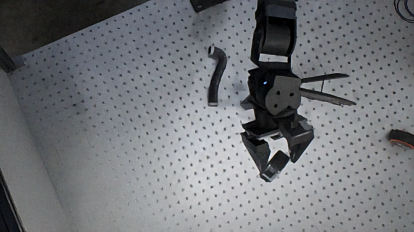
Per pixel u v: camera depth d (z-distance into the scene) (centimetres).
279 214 129.9
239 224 129.5
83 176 131.2
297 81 80.8
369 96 134.8
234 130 133.2
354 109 134.2
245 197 130.5
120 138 132.8
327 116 133.9
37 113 133.8
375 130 133.4
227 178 132.5
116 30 137.4
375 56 136.5
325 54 136.8
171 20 137.9
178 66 135.9
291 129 83.4
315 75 135.6
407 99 134.7
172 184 131.0
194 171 131.5
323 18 138.1
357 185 131.1
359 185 131.1
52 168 131.5
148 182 131.1
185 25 137.7
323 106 134.3
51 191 120.2
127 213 129.8
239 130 133.2
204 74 135.6
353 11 138.5
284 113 81.3
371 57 136.5
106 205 130.1
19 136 104.2
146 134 134.2
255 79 89.6
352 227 129.4
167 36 137.2
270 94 81.6
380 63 136.2
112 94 134.7
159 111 134.0
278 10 88.1
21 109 133.9
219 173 131.5
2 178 50.2
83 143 132.6
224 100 134.5
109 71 136.1
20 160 90.4
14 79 135.2
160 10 138.4
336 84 135.3
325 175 131.5
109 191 130.7
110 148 132.4
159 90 134.9
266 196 130.6
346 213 130.0
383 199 130.6
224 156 132.2
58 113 135.0
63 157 132.0
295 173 131.5
